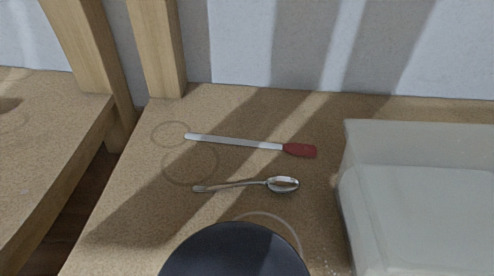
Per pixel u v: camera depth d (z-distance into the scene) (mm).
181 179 400
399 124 499
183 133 461
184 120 483
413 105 537
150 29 436
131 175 401
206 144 447
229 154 435
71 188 444
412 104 539
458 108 535
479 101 552
